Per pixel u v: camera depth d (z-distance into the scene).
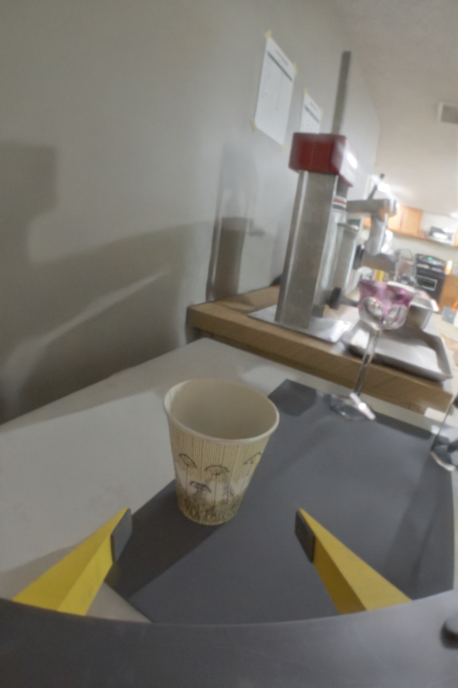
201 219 0.731
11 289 0.401
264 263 1.102
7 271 0.387
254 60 0.674
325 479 0.339
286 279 0.710
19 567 0.194
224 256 0.869
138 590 0.200
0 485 0.259
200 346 0.647
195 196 0.685
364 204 0.923
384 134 2.418
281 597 0.210
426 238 6.266
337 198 0.649
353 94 1.423
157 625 0.053
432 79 1.291
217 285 0.885
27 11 0.250
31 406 0.484
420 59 1.143
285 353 0.686
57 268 0.458
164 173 0.582
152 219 0.600
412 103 1.665
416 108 1.719
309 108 1.026
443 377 0.541
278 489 0.318
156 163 0.555
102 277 0.542
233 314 0.779
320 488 0.325
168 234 0.653
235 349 0.658
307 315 0.725
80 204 0.454
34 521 0.235
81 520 0.249
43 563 0.203
